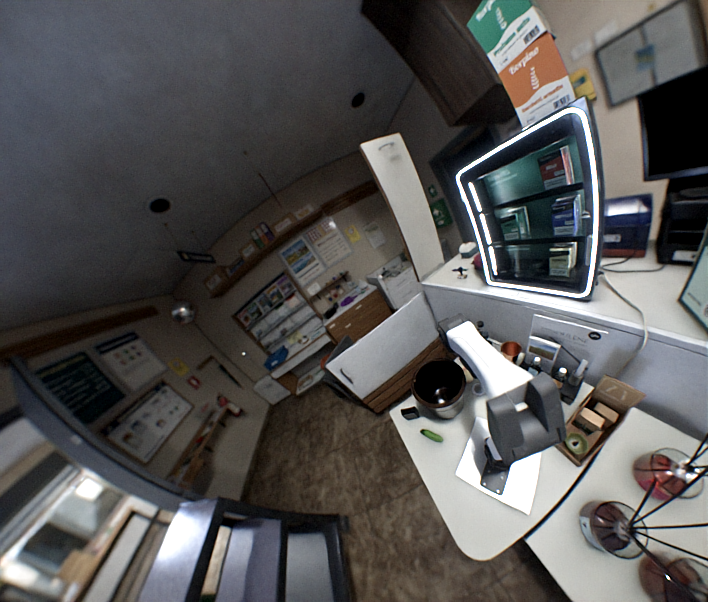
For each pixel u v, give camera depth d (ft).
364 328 7.183
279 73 1.325
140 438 1.677
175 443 2.529
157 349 3.650
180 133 1.238
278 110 2.226
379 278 6.414
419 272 3.247
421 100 2.994
